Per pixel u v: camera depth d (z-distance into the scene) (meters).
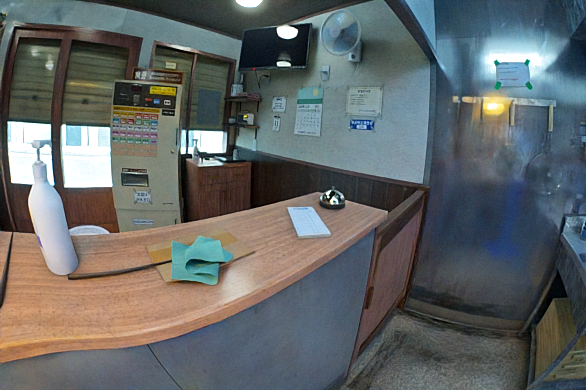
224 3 1.736
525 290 0.825
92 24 1.188
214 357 0.217
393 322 1.149
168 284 0.229
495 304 0.927
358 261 0.592
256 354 0.289
